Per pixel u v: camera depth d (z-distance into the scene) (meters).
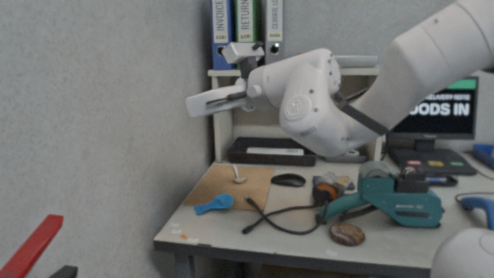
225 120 1.144
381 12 1.052
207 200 0.819
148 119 0.708
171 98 0.830
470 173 0.916
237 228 0.695
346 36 1.099
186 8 0.910
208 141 1.177
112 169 0.576
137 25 0.645
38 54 0.402
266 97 0.484
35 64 0.398
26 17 0.381
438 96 0.990
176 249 0.657
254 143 1.248
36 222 0.407
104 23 0.536
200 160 1.090
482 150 1.010
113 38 0.564
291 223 0.708
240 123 1.262
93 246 0.527
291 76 0.445
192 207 0.794
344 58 0.959
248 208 0.772
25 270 0.270
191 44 0.963
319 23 1.106
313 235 0.659
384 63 0.408
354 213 0.691
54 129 0.434
